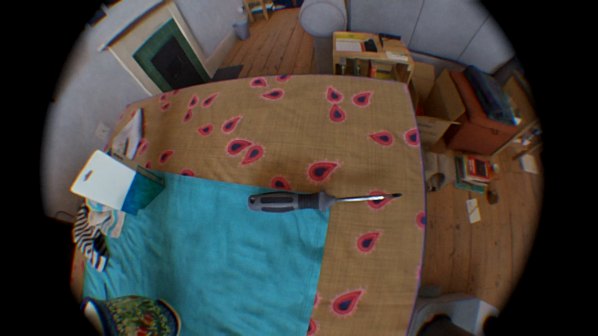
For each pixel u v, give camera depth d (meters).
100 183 0.171
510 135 0.584
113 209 0.263
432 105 0.972
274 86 0.317
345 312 0.166
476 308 0.417
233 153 0.274
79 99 0.507
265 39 1.828
